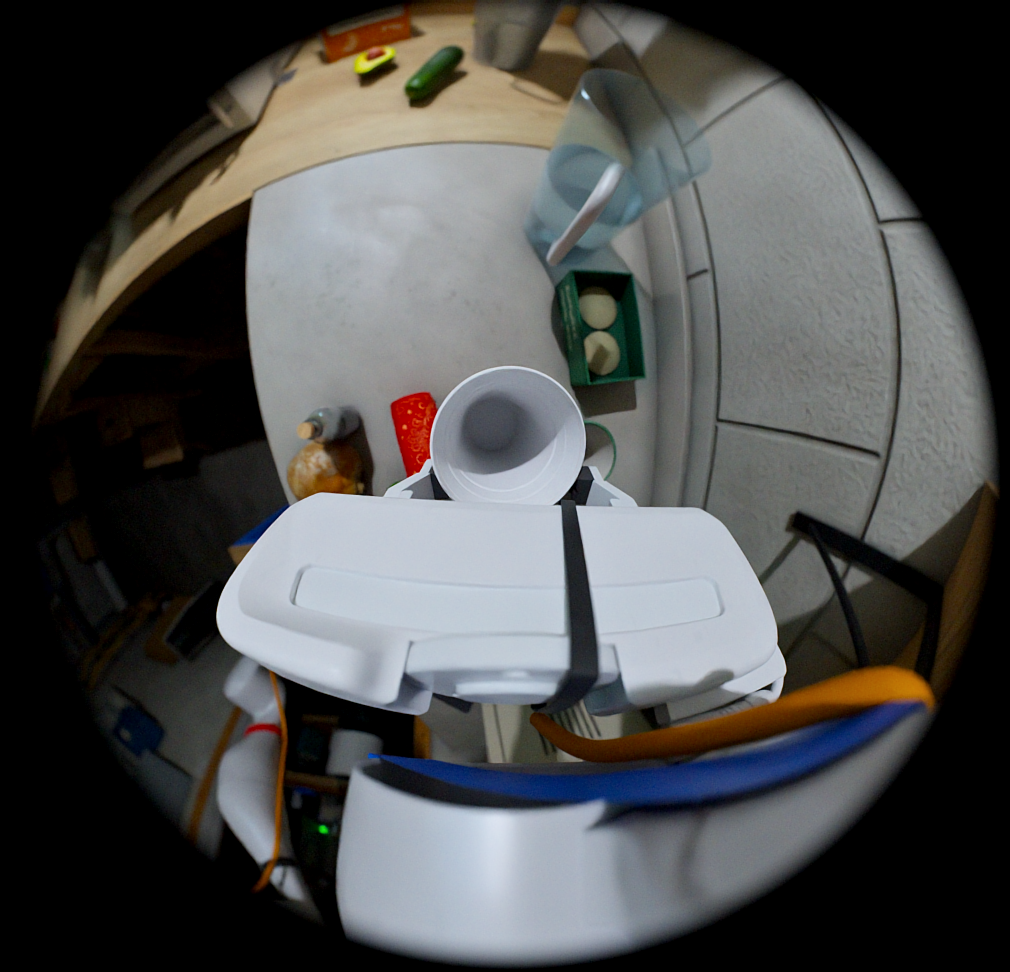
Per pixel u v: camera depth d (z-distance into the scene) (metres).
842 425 0.121
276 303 0.208
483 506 0.097
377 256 0.222
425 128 0.160
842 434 0.122
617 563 0.076
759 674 0.050
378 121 0.138
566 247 0.172
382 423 0.288
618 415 0.350
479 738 0.608
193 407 0.793
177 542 0.939
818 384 0.136
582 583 0.059
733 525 0.263
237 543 0.459
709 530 0.089
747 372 0.211
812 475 0.158
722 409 0.257
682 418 0.312
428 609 0.063
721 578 0.070
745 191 0.116
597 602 0.068
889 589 0.073
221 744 0.382
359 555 0.073
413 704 0.059
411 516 0.089
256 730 0.174
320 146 0.134
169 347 0.377
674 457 0.342
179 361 0.603
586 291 0.266
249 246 0.166
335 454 0.247
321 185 0.164
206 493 0.940
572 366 0.300
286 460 0.271
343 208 0.187
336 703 1.663
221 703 0.570
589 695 0.067
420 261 0.236
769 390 0.190
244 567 0.055
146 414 0.463
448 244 0.235
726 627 0.055
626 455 0.374
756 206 0.116
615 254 0.273
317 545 0.074
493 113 0.164
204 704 0.515
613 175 0.103
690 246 0.219
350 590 0.065
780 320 0.154
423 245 0.230
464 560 0.075
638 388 0.343
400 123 0.148
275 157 0.117
